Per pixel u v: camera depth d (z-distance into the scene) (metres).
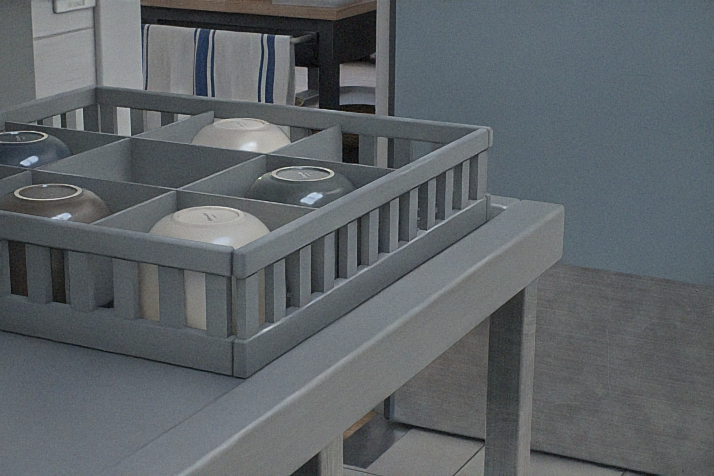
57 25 1.871
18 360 1.134
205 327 1.134
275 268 1.121
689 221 2.766
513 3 2.813
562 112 2.824
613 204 2.825
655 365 2.868
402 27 2.929
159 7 3.444
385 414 3.180
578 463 3.002
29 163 1.405
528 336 1.549
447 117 2.935
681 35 2.685
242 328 1.094
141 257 1.113
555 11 2.780
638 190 2.796
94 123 1.709
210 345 1.105
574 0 2.758
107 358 1.139
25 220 1.155
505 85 2.863
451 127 1.509
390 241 1.309
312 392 1.054
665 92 2.725
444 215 1.418
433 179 1.380
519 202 1.544
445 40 2.895
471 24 2.862
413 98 2.958
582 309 2.908
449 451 3.052
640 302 2.850
